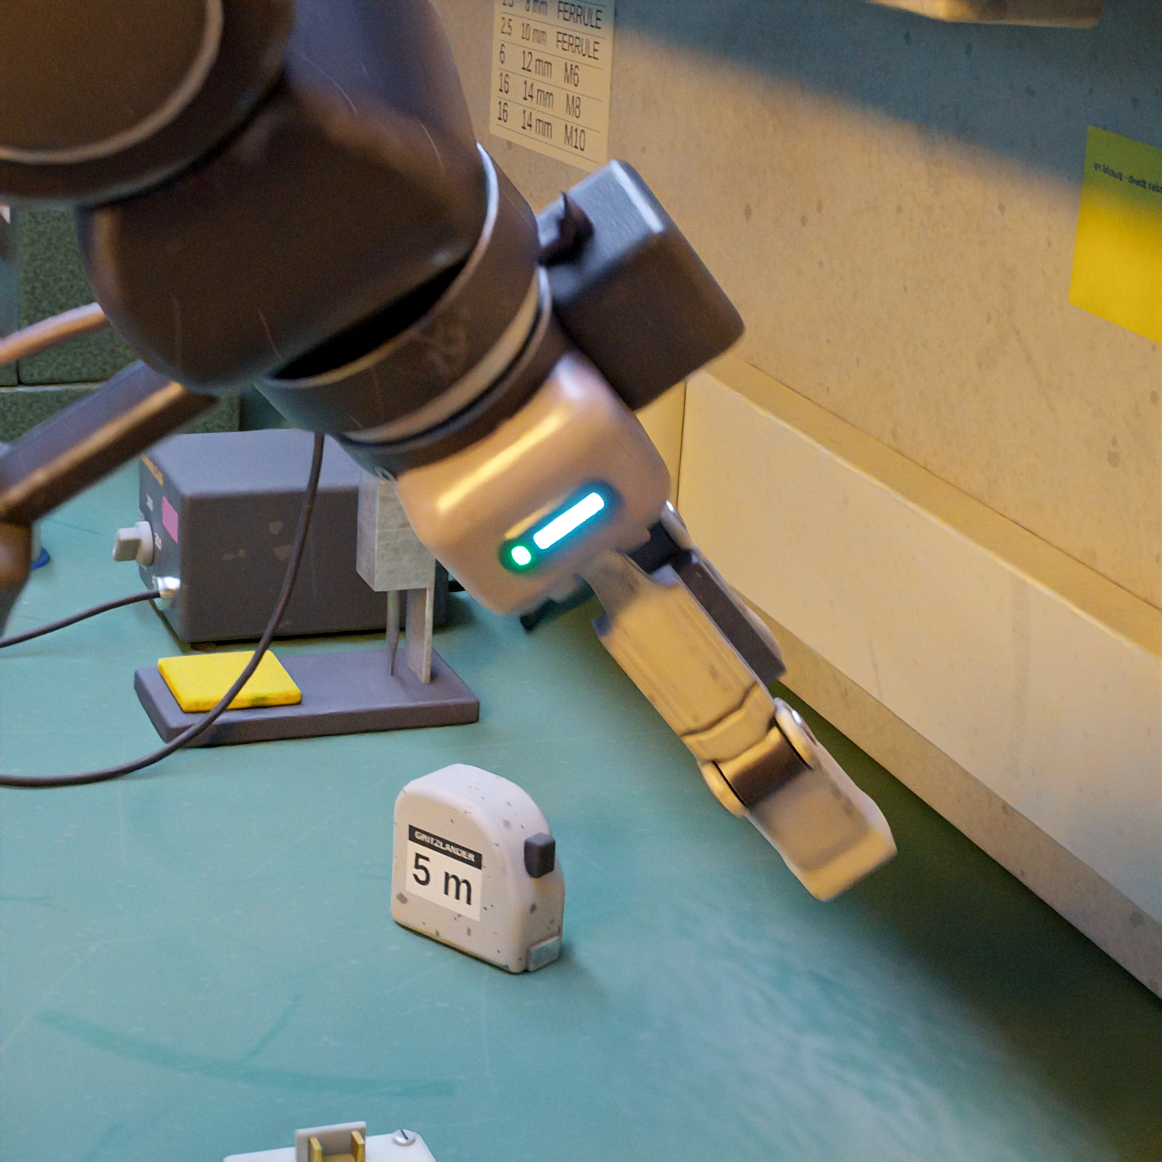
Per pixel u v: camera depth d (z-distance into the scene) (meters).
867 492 1.164
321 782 1.198
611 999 1.014
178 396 0.361
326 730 1.248
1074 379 1.057
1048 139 1.060
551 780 1.217
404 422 0.352
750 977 1.039
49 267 1.611
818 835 0.416
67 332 0.355
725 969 1.044
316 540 1.347
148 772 1.196
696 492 1.343
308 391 0.343
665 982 1.031
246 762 1.214
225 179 0.308
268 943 1.041
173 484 1.332
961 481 1.152
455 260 0.328
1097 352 1.039
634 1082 0.953
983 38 1.102
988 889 1.131
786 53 1.282
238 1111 0.915
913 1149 0.918
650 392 0.371
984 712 1.079
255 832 1.141
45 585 1.432
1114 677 0.983
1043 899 1.110
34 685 1.289
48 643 1.346
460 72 1.749
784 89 1.288
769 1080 0.960
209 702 1.231
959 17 0.750
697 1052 0.978
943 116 1.140
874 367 1.222
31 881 1.079
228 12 0.287
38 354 1.628
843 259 1.243
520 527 0.357
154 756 1.192
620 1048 0.977
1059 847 1.095
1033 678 1.039
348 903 1.080
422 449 0.355
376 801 1.181
